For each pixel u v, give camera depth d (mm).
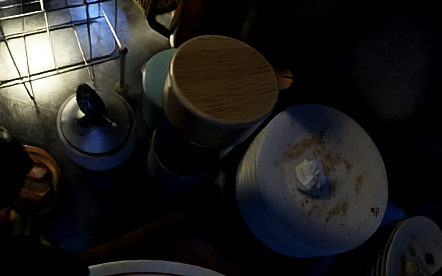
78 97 197
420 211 193
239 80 126
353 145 255
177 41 366
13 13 398
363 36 291
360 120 302
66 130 201
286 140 253
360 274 136
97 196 205
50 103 285
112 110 231
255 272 140
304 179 202
